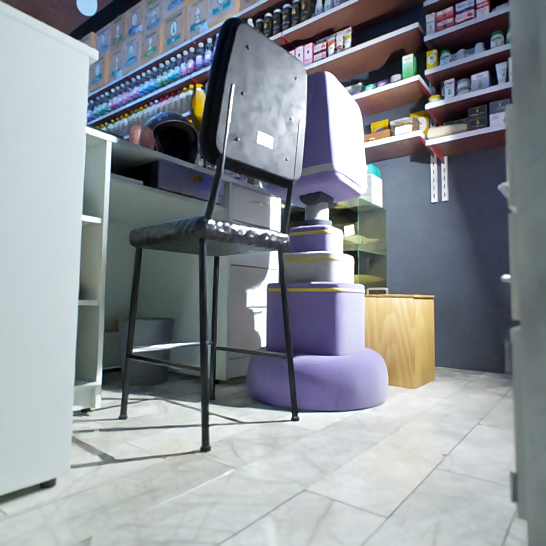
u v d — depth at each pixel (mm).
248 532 700
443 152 2454
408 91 2517
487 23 2236
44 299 849
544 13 607
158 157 1625
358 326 1707
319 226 1690
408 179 2683
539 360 580
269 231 1347
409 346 1876
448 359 2458
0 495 820
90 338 1431
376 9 2738
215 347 1616
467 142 2296
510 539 687
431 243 2566
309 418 1379
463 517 756
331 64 2802
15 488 793
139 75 4212
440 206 2549
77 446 1094
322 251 1642
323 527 718
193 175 1762
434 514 766
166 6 3930
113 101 4378
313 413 1440
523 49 620
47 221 860
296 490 856
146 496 824
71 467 958
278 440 1160
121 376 2073
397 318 1918
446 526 725
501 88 2134
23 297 818
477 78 2227
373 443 1144
